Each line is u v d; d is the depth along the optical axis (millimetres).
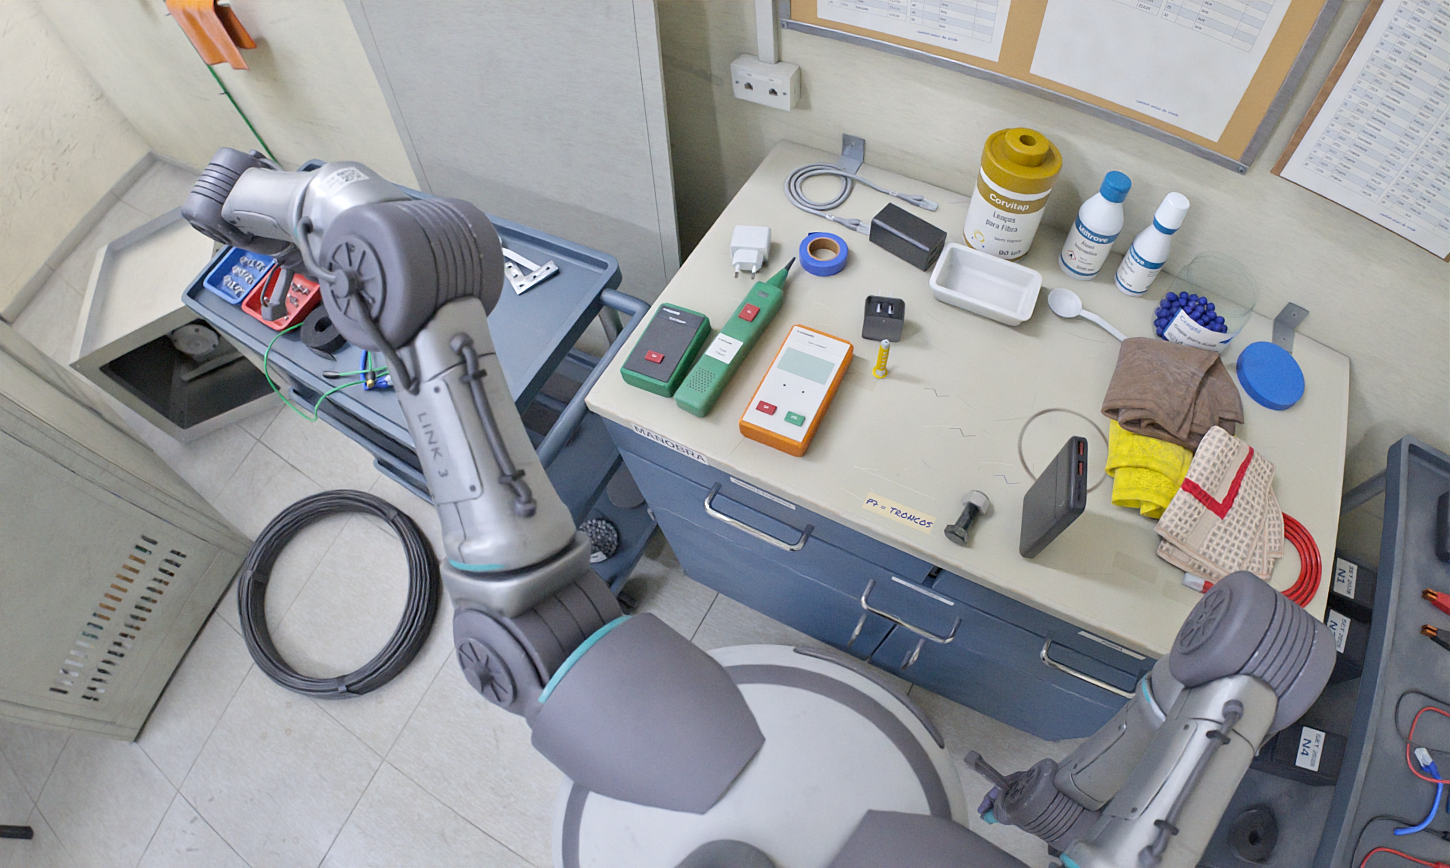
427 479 388
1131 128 639
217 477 1726
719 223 861
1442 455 637
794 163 904
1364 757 501
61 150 2120
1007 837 1199
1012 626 724
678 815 327
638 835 327
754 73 813
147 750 1359
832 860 309
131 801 1292
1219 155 603
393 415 801
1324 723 800
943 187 868
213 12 1136
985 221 754
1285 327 729
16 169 1964
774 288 772
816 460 701
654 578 1519
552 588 397
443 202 379
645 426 734
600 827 339
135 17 1474
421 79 950
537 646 376
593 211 1016
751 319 751
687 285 817
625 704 351
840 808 324
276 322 888
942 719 1327
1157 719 404
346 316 356
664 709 351
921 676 1198
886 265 810
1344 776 512
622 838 330
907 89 764
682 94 945
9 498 940
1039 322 758
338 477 1696
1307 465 646
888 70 753
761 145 964
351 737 1378
